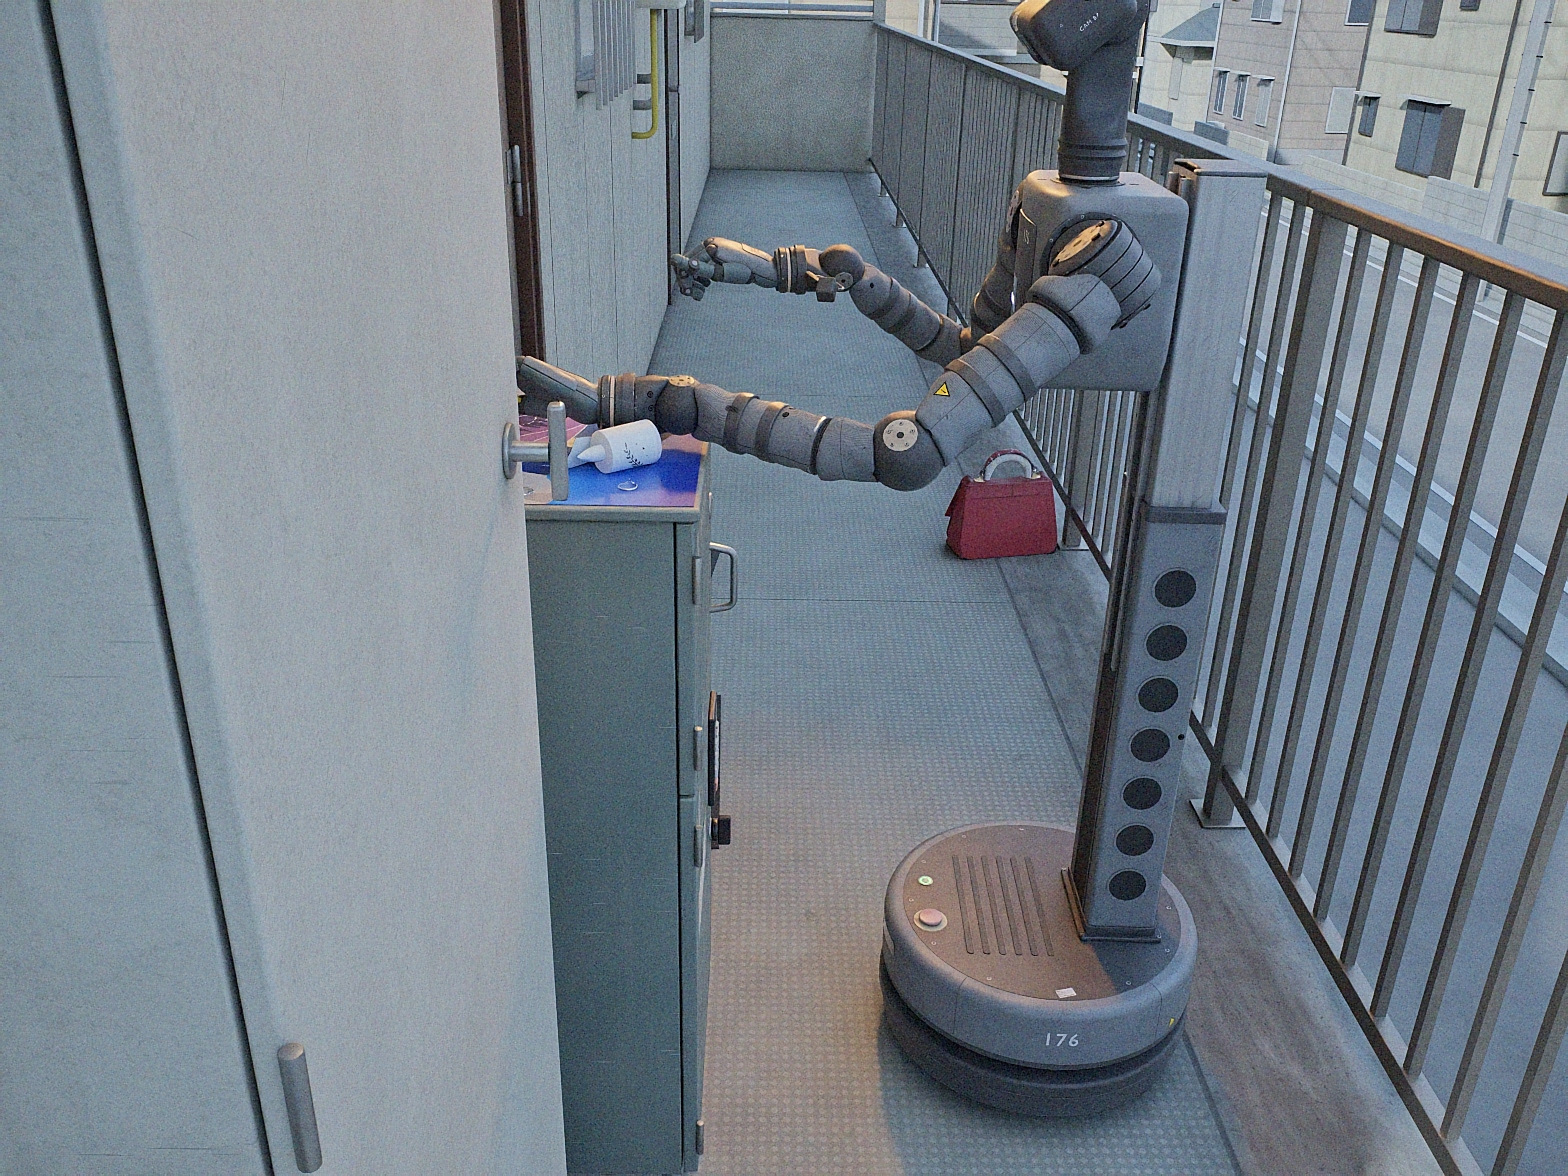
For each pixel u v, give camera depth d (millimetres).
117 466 405
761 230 8283
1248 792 2328
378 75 609
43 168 368
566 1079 1571
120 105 366
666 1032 1543
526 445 928
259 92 466
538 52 2629
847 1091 1861
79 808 457
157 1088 511
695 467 1372
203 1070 507
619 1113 1595
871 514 3889
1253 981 2088
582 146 3283
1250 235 1453
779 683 2939
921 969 1793
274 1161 531
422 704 708
